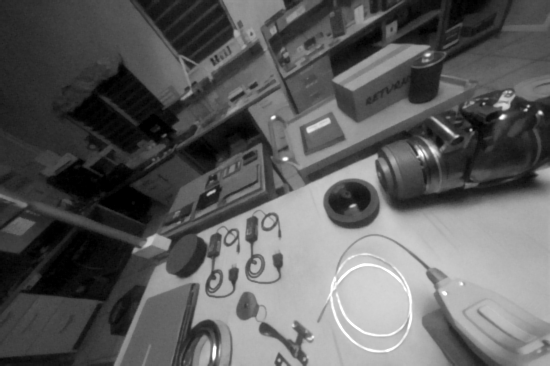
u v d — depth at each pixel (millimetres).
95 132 2379
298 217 545
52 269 1815
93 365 1105
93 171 2462
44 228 2105
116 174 2174
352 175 549
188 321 478
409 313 295
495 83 1376
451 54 1874
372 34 1810
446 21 1542
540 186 324
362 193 442
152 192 2353
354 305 343
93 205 2261
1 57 1707
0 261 1732
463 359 211
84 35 1680
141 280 1946
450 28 1630
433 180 310
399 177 326
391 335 291
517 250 287
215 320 427
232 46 1896
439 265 321
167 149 2133
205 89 2154
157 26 1741
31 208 460
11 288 1556
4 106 1989
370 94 573
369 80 546
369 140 548
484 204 346
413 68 498
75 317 1756
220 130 2560
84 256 2328
